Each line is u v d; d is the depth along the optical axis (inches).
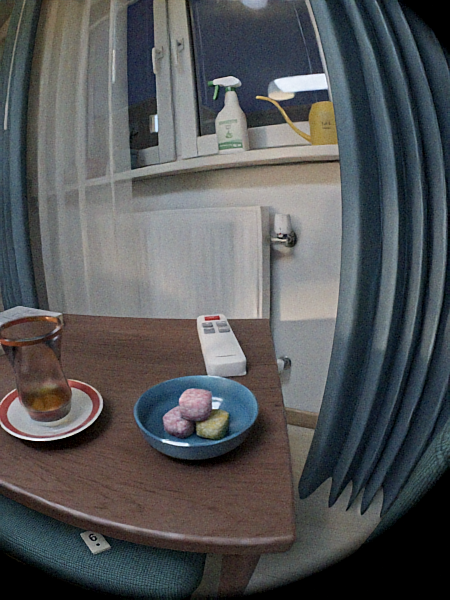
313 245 34.04
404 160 18.36
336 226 31.97
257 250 34.66
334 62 16.76
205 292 39.71
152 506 6.12
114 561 9.18
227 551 4.81
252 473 7.15
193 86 43.75
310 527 19.22
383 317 18.31
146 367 14.53
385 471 16.90
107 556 9.47
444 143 15.29
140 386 12.74
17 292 52.83
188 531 5.20
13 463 7.17
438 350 17.21
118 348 16.85
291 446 33.29
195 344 16.99
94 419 9.24
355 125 17.16
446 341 15.79
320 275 34.00
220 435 8.49
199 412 8.48
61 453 8.11
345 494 22.31
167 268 43.00
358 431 19.38
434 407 14.85
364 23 14.18
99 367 14.55
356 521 17.77
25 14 42.57
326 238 32.93
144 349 16.65
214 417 8.80
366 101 18.96
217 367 13.03
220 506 6.00
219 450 7.26
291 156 30.18
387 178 17.01
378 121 17.12
